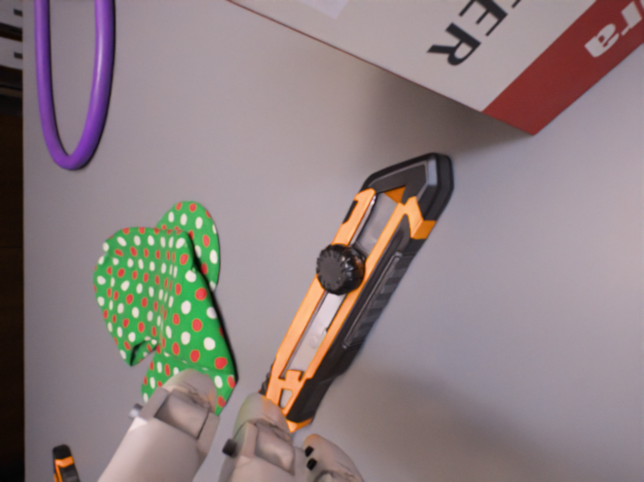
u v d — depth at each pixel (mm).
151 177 318
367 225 169
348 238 170
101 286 353
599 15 95
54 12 467
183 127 284
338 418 195
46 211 506
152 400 82
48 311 510
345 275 158
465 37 81
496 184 144
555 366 133
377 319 179
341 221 191
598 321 124
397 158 170
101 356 395
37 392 552
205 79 264
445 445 159
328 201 196
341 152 190
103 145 380
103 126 379
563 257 130
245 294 241
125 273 337
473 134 149
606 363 123
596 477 126
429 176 146
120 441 369
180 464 70
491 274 146
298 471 86
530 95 111
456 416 156
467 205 151
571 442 130
